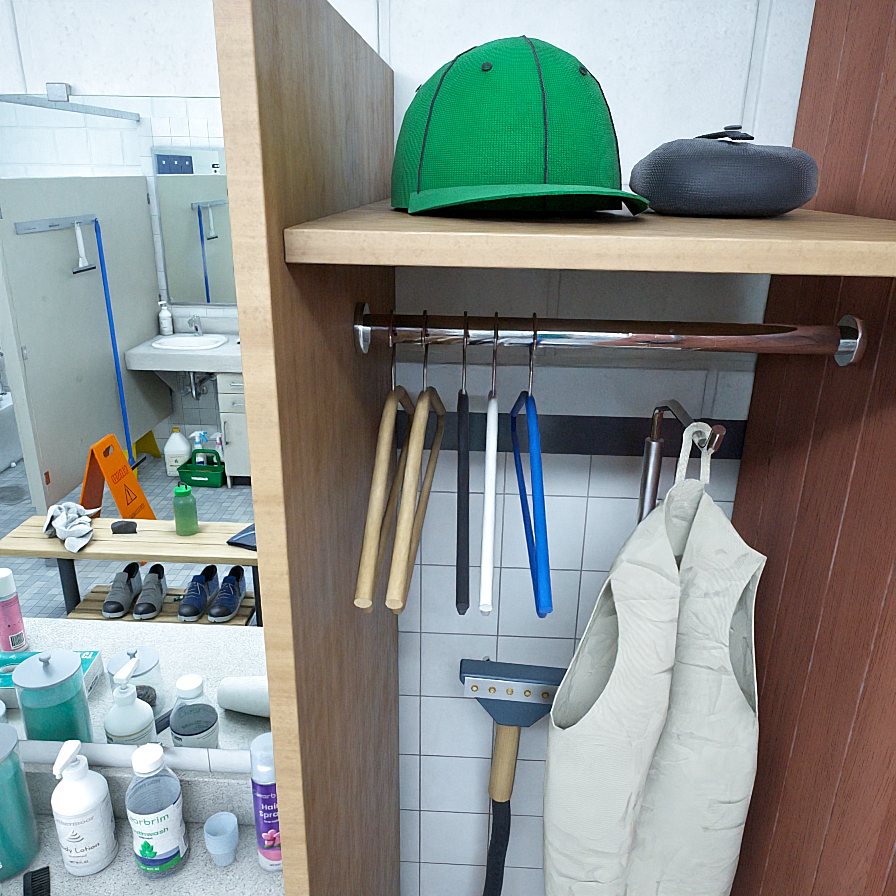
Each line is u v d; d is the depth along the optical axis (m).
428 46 0.827
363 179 0.652
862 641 0.654
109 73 0.851
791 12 0.801
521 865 1.236
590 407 0.961
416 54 0.831
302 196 0.437
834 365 0.722
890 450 0.619
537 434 0.605
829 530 0.721
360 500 0.693
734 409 0.954
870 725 0.637
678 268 0.393
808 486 0.770
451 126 0.507
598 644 0.816
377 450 0.591
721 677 0.771
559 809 0.818
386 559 0.913
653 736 0.763
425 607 1.074
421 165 0.527
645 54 0.821
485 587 0.499
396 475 0.736
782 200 0.531
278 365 0.397
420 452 0.591
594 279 0.907
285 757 0.480
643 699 0.743
